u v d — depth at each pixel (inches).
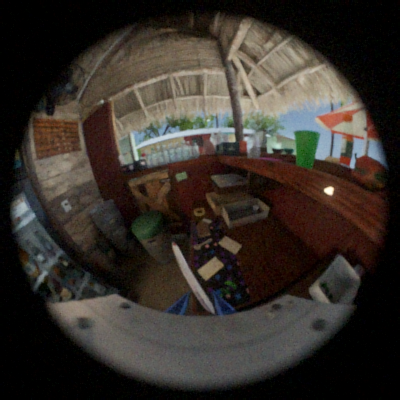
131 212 44.02
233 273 13.62
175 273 34.48
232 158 21.21
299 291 4.34
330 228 6.94
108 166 30.59
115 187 36.17
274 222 22.66
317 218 10.40
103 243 29.05
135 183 36.95
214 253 18.48
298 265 9.93
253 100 36.04
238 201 29.79
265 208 25.53
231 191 22.29
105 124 20.60
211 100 42.83
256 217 24.44
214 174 35.47
